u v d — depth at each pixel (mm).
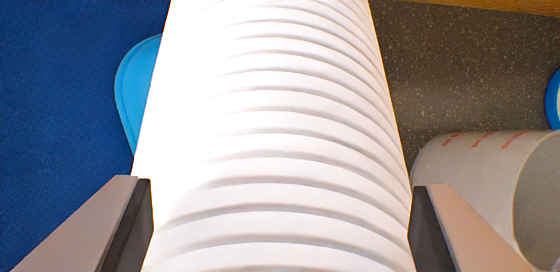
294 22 153
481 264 82
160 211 115
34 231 361
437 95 476
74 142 369
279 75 135
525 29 512
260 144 119
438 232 92
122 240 88
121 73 365
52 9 359
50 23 359
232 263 99
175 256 104
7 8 347
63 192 368
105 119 376
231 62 140
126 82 360
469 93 489
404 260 111
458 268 82
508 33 504
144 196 100
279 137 120
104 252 84
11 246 355
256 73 135
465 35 485
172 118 135
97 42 372
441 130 480
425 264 93
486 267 81
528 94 516
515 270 81
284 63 138
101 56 373
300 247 102
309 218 107
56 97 364
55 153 365
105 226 89
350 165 121
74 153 370
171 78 148
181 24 168
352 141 126
